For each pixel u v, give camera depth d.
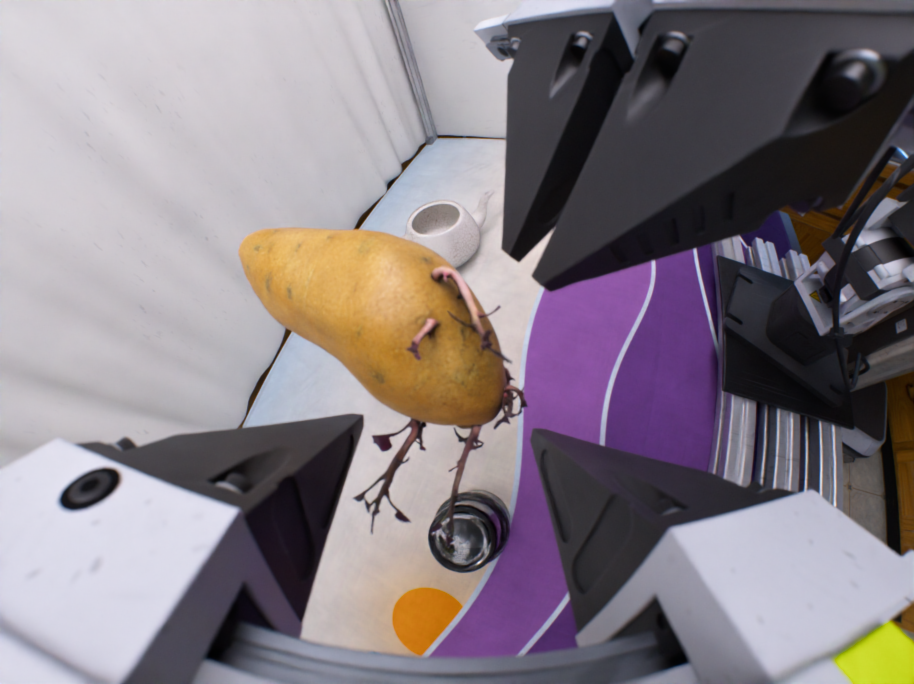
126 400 0.260
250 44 0.263
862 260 0.141
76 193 0.167
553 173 0.064
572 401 0.360
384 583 0.299
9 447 0.139
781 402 0.246
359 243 0.083
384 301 0.076
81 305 0.197
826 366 0.234
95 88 0.147
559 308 0.423
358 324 0.077
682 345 0.356
